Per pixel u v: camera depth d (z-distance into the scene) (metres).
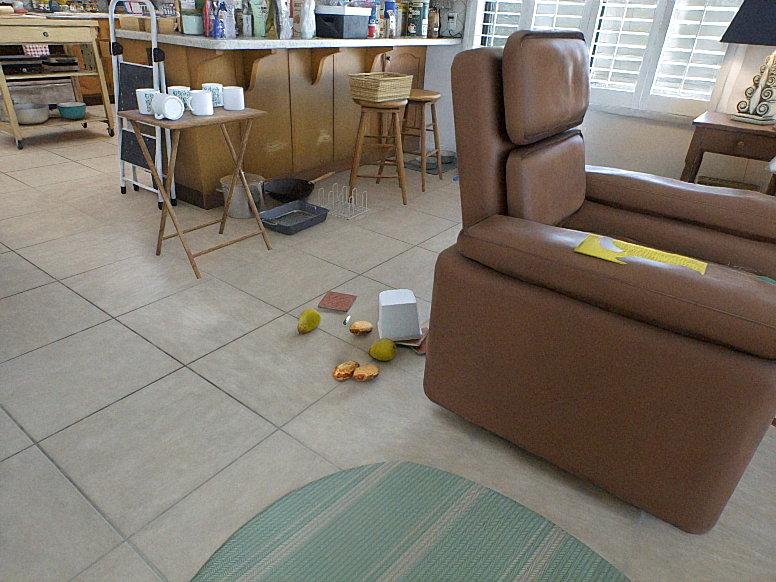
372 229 2.851
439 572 1.108
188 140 2.847
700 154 3.114
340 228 2.842
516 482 1.340
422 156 3.421
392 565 1.117
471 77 1.261
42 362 1.683
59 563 1.090
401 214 3.087
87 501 1.228
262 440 1.427
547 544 1.180
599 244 1.112
